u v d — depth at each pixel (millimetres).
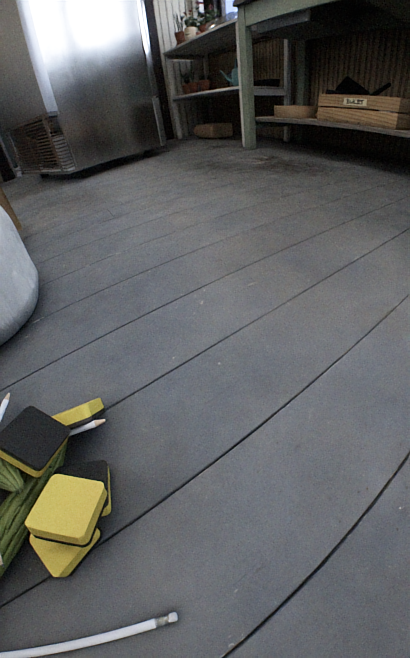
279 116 1415
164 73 2051
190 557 181
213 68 2225
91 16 890
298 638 138
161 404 292
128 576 165
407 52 1092
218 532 197
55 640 119
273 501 217
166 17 1760
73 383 310
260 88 1572
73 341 366
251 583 168
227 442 260
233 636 139
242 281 475
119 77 1170
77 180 1264
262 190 895
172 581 166
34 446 184
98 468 214
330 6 963
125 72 1185
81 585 154
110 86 1151
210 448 255
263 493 222
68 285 482
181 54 1948
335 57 1386
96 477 206
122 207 825
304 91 1604
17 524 163
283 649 132
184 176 1105
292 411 286
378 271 497
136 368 331
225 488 226
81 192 1043
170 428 270
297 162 1271
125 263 537
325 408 288
